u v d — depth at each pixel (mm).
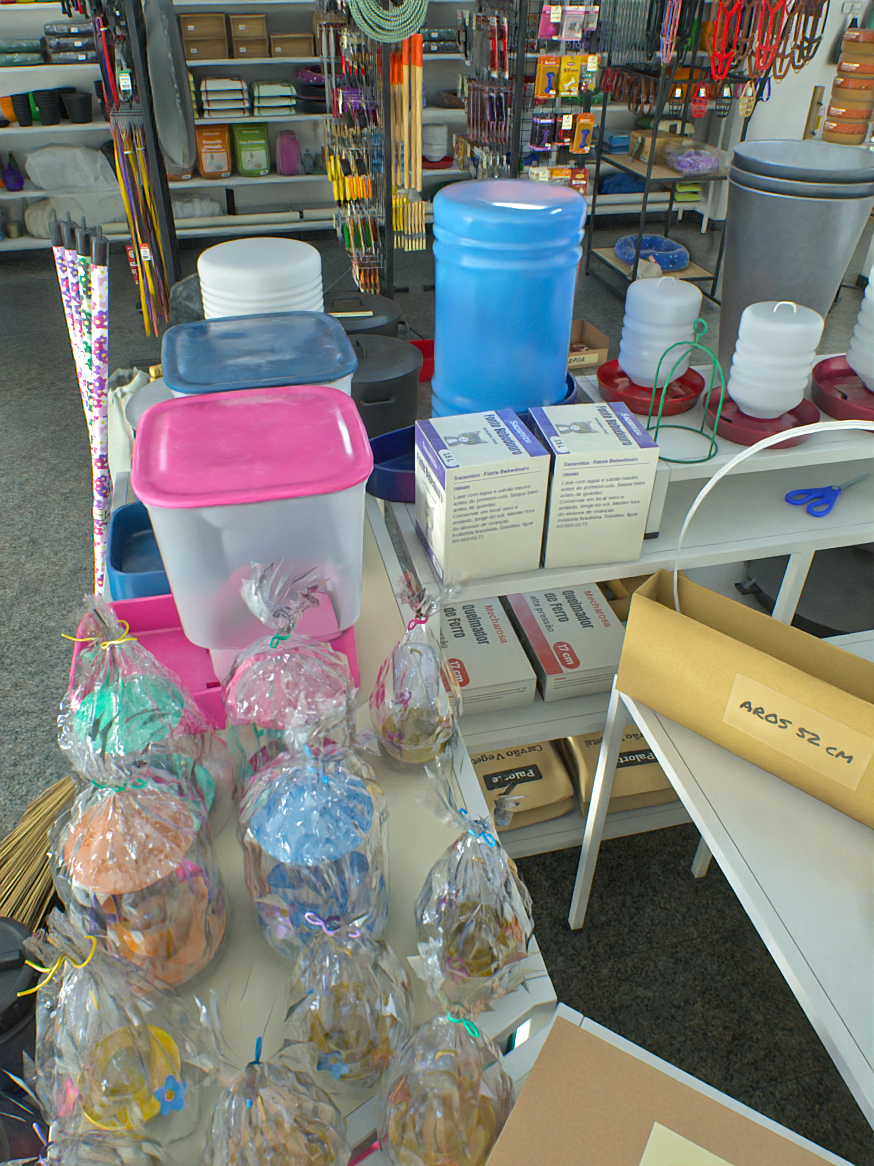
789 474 1575
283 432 967
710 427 1427
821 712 1154
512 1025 777
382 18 3520
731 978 1776
